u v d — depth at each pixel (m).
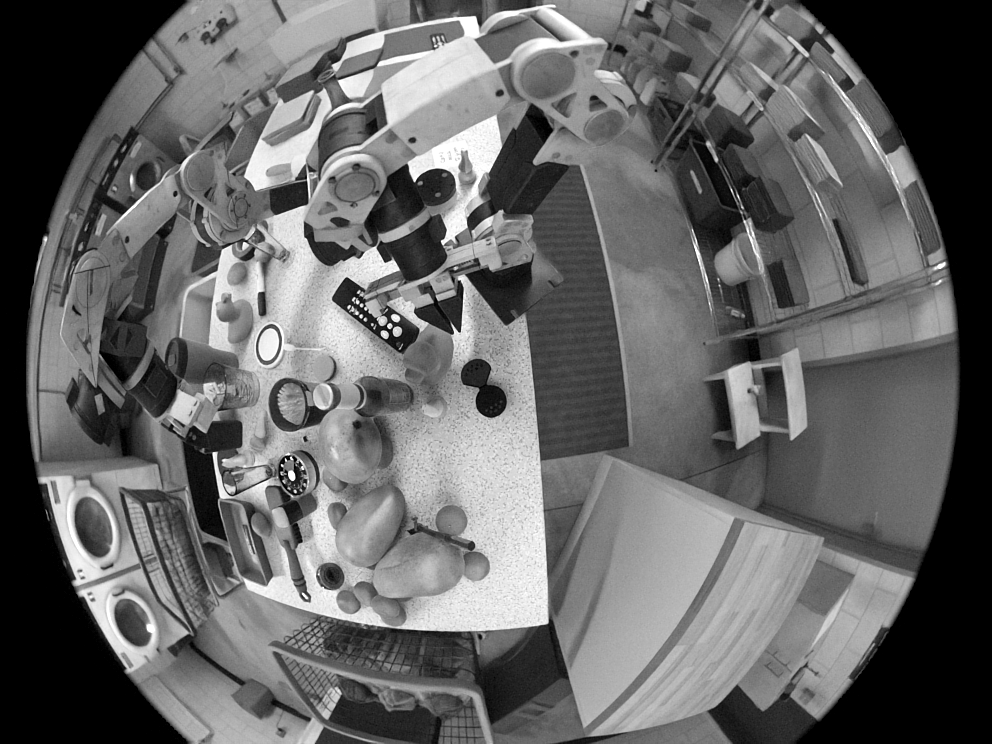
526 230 0.321
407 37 0.562
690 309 1.399
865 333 0.473
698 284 1.413
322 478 0.452
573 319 1.384
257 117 0.724
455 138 0.508
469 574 0.404
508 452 0.457
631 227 1.438
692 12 0.432
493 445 0.458
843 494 0.603
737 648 0.370
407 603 0.432
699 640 0.383
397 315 0.455
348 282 0.458
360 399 0.290
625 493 0.989
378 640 0.634
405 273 0.288
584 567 1.006
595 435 1.339
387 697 0.555
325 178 0.147
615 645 0.568
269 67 1.169
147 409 0.140
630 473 1.018
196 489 0.606
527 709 0.760
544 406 1.349
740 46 0.344
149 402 0.139
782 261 0.736
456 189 0.471
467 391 0.465
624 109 0.150
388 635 0.674
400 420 0.461
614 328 1.381
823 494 0.763
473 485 0.452
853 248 0.361
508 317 0.465
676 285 1.410
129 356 0.107
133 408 1.213
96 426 0.061
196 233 0.185
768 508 1.209
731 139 0.801
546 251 1.412
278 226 0.494
